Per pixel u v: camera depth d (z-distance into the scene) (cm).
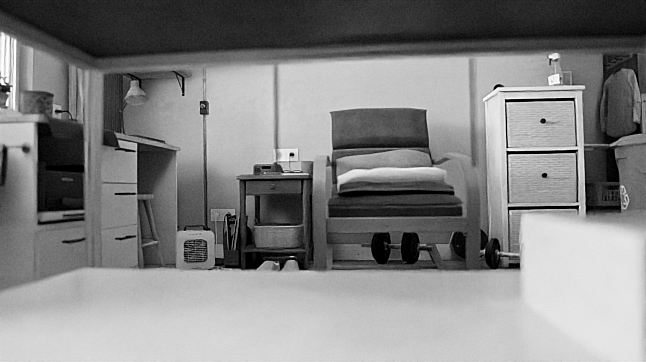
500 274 115.6
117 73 298.7
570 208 257.0
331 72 294.2
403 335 68.8
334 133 256.3
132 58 132.4
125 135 216.3
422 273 119.3
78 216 179.7
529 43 121.1
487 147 278.5
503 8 100.4
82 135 176.3
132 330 72.5
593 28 112.8
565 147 248.2
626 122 407.8
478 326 72.4
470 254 177.9
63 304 89.3
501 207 252.1
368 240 289.4
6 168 153.4
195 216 301.1
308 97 295.4
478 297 91.8
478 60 285.1
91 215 132.8
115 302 91.1
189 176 302.2
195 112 302.8
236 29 112.3
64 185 175.2
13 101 234.7
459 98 285.7
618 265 54.4
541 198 249.1
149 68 134.2
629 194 235.4
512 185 250.9
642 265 49.7
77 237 178.2
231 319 78.7
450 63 286.8
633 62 406.0
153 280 114.0
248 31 113.9
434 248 263.3
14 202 156.9
